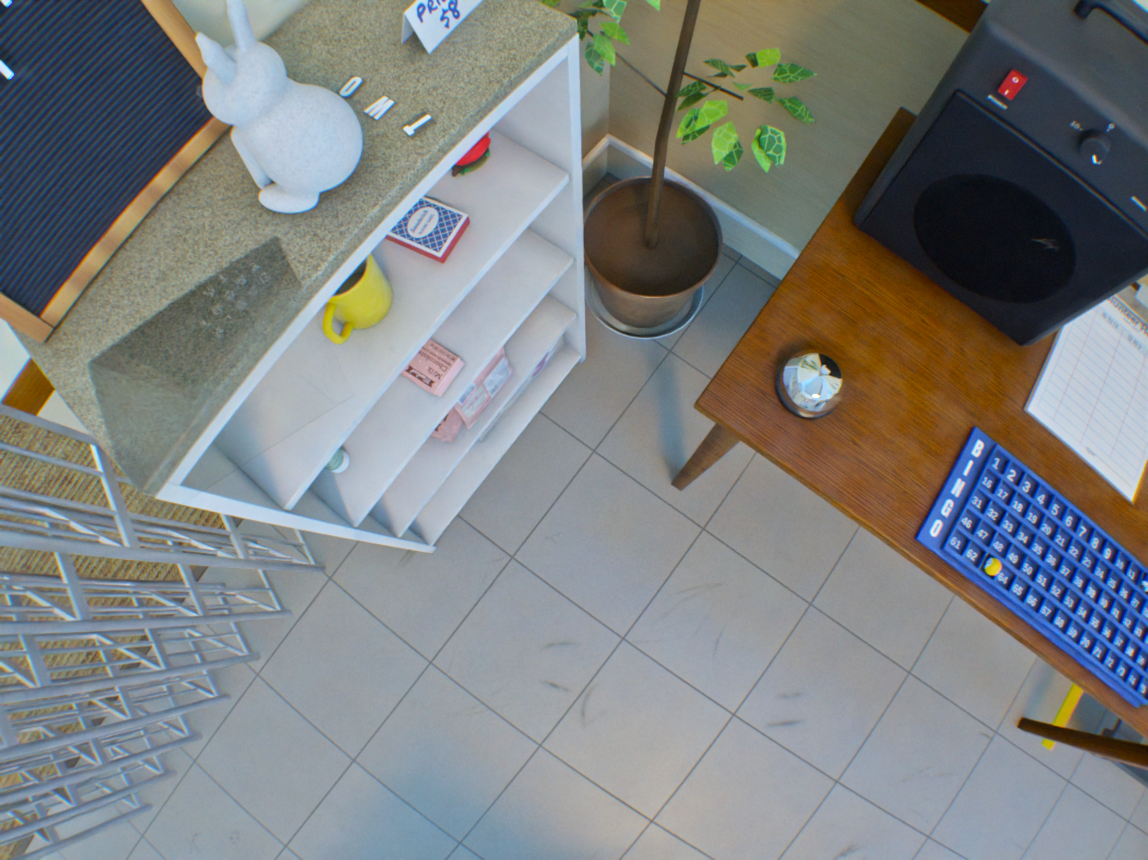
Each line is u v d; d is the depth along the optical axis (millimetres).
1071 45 444
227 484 610
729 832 1267
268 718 1329
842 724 1327
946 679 1347
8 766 895
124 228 498
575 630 1391
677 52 815
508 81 547
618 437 1503
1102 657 659
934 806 1266
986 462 723
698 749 1320
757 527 1448
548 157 806
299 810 1273
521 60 552
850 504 725
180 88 474
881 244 786
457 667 1369
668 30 1122
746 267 1616
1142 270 521
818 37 927
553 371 1473
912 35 810
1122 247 520
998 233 631
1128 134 432
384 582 1417
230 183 521
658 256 1359
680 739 1326
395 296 764
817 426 749
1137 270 525
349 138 466
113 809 1246
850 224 821
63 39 363
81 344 482
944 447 742
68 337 484
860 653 1369
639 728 1334
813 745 1316
